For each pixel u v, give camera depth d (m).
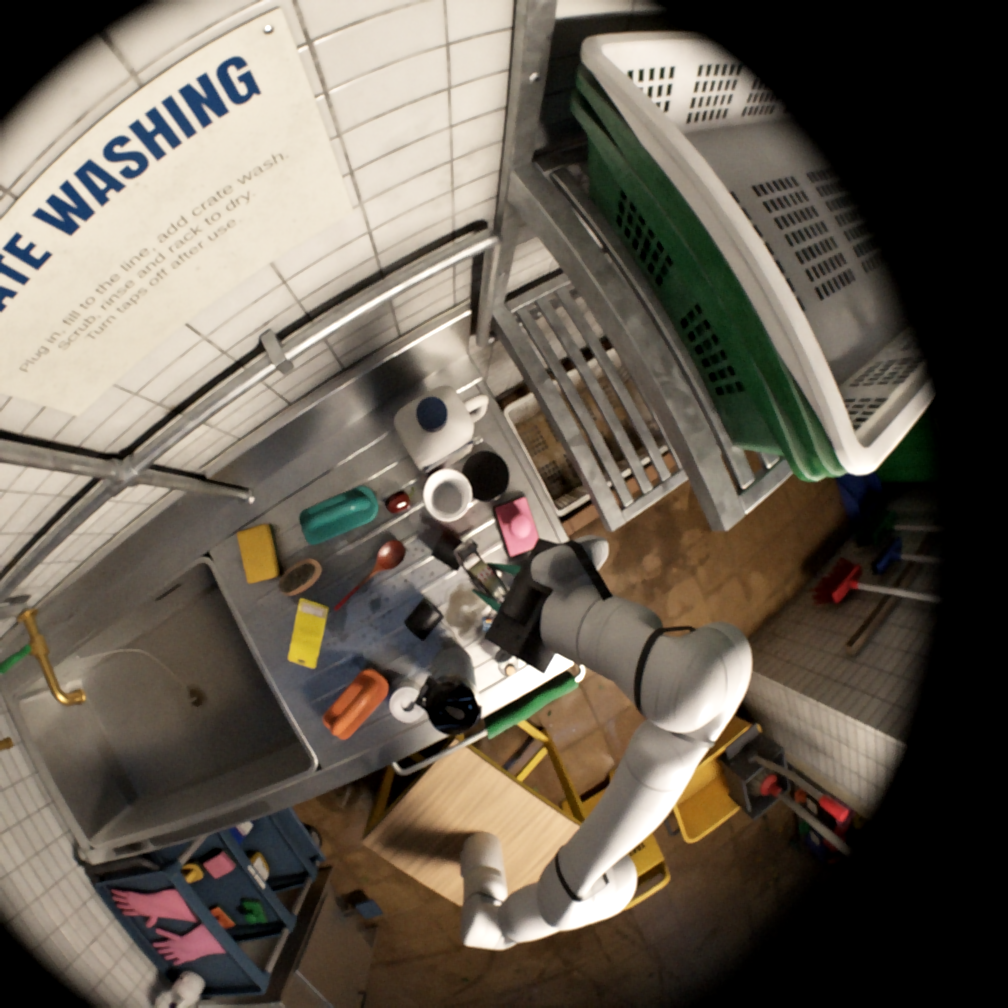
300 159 0.305
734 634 0.319
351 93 0.265
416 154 0.366
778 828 1.579
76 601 0.913
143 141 0.209
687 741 0.328
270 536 0.950
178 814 1.037
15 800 0.931
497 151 0.405
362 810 1.801
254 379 0.538
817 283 0.320
